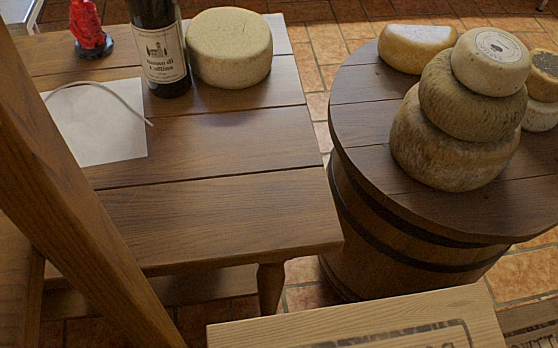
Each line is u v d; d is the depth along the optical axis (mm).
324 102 1664
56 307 997
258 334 460
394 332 467
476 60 521
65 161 209
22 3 937
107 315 340
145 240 561
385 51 796
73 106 692
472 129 558
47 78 729
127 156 638
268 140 668
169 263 544
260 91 730
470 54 526
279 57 783
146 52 624
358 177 689
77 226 221
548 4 2185
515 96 554
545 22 2077
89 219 236
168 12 579
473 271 825
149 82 683
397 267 839
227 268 1075
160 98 710
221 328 462
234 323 466
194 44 690
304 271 1258
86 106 693
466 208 644
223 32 710
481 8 2099
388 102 767
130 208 587
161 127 674
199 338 1137
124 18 1921
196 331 1147
